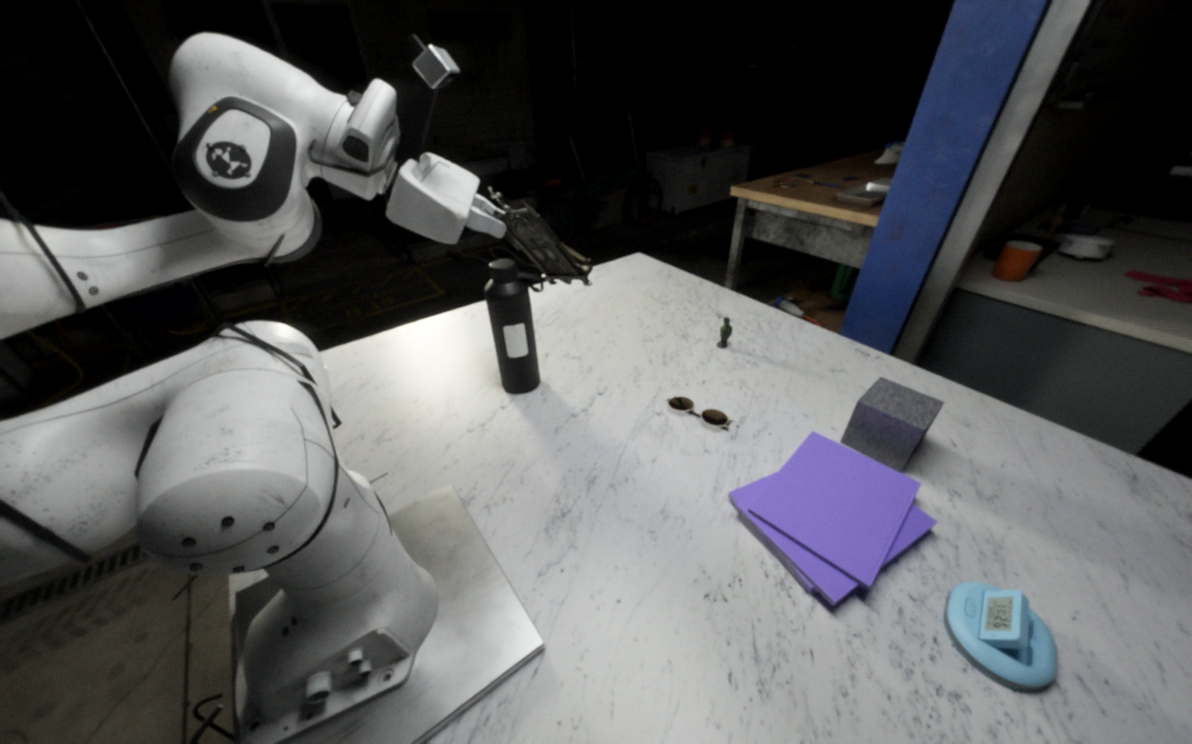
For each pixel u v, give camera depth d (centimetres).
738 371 98.4
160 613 128.1
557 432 83.9
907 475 72.7
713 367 100.0
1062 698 47.2
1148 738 44.2
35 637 123.6
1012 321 119.1
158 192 653.1
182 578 136.9
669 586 58.6
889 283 123.7
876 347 133.3
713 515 67.5
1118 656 50.3
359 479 43.4
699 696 48.3
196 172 37.1
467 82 566.6
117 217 504.8
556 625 55.0
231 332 38.2
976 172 101.7
